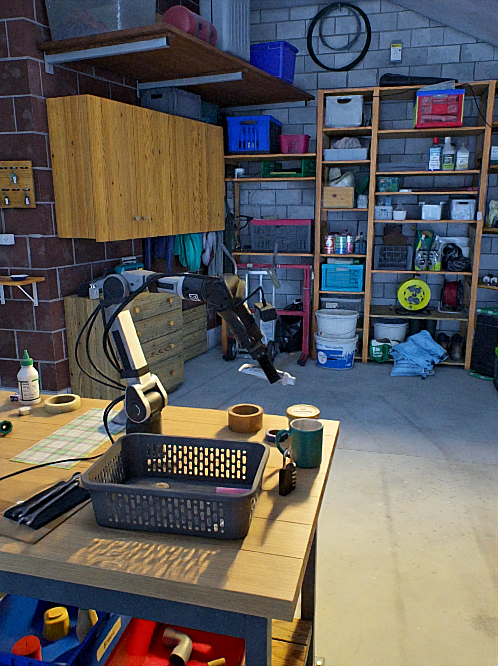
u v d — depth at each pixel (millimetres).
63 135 3288
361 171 5043
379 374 4556
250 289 5549
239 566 950
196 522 1073
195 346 5061
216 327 5454
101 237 3359
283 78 4118
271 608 881
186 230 4203
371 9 4736
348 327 4598
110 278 1238
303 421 1345
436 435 3367
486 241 4911
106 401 1739
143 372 1307
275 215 5324
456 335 4829
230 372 4628
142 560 967
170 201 3977
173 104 3934
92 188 3279
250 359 5007
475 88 4347
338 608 1942
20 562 991
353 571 2135
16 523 1074
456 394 4078
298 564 954
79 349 3592
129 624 1402
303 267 4867
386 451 3154
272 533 1043
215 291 1151
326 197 4669
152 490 1006
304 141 4657
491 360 4380
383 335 4891
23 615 1573
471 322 4585
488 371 4413
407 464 2998
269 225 4856
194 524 1024
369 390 4172
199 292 1173
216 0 3517
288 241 4845
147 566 951
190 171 4177
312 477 1254
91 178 3264
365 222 5131
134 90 4007
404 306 4802
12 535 1036
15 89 3206
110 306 1254
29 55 3158
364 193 5077
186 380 4426
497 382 4175
